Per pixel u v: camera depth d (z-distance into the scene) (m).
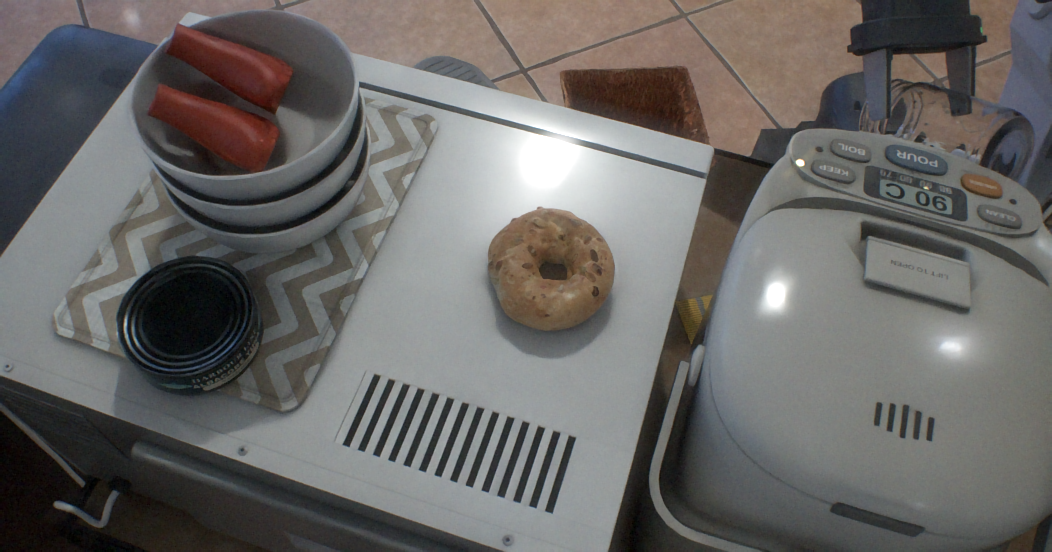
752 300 0.528
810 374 0.496
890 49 0.758
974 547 0.484
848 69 2.090
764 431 0.485
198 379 0.522
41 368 0.552
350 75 0.551
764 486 0.503
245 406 0.543
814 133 0.621
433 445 0.544
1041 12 0.967
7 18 2.112
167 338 0.529
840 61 2.103
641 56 2.091
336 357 0.563
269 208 0.521
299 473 0.521
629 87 0.884
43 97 1.162
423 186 0.636
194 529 0.768
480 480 0.523
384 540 0.539
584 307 0.561
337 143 0.519
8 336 0.564
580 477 0.525
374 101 0.673
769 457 0.483
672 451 0.620
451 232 0.616
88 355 0.558
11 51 2.053
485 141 0.660
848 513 0.477
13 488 0.968
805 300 0.524
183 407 0.541
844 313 0.518
